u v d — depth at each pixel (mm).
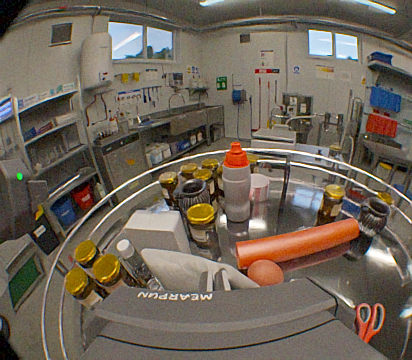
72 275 195
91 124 1680
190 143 3405
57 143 1252
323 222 450
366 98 1119
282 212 501
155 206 538
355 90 2671
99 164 1639
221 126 4389
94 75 1206
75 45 935
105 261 244
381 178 2315
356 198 539
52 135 1155
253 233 433
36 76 634
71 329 501
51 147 1178
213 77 3750
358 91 2649
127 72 1937
